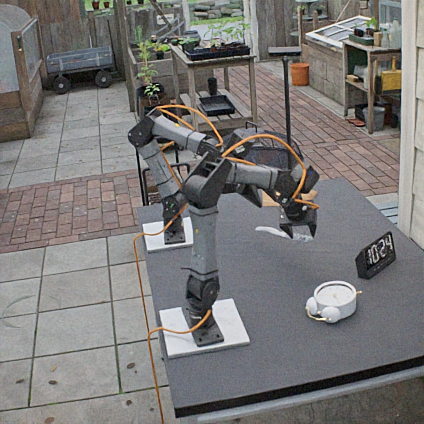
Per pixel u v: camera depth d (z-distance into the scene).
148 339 1.610
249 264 1.942
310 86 7.358
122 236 3.912
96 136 6.094
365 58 5.871
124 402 2.455
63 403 2.464
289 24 8.929
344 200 2.342
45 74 7.884
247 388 1.398
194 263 1.556
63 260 3.667
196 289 1.558
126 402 2.448
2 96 6.051
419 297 1.682
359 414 2.278
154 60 6.969
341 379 1.419
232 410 1.416
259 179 1.561
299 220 1.744
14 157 5.708
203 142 1.951
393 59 5.184
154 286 1.861
